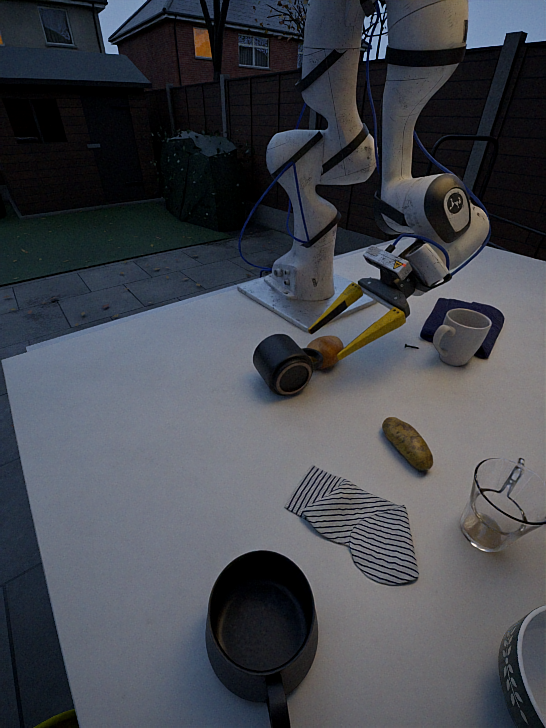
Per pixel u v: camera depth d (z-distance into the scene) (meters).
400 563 0.380
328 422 0.569
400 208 0.598
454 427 0.561
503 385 0.651
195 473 0.485
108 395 0.618
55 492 0.457
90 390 0.629
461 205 0.547
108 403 0.601
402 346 0.759
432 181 0.541
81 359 0.709
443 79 0.496
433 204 0.541
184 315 0.869
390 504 0.446
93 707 0.287
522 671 0.248
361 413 0.586
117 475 0.481
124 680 0.302
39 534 0.410
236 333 0.799
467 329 0.634
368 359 0.717
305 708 0.289
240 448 0.523
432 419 0.576
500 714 0.284
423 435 0.546
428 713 0.286
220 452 0.516
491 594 0.361
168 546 0.401
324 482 0.472
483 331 0.633
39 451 0.513
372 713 0.286
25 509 1.383
